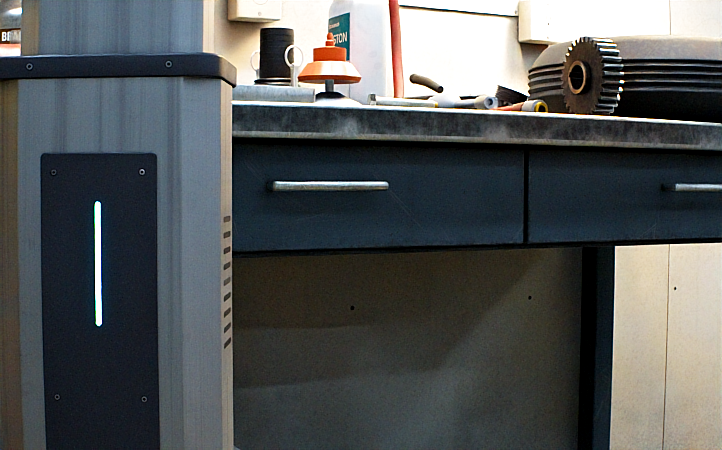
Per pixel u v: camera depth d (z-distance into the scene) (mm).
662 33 2512
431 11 2221
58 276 780
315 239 1384
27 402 787
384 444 2218
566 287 2411
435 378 2266
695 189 1623
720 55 1706
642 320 2520
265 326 2086
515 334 2354
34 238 781
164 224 780
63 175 777
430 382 2261
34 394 787
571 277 2416
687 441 2611
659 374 2554
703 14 2572
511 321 2347
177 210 779
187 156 781
